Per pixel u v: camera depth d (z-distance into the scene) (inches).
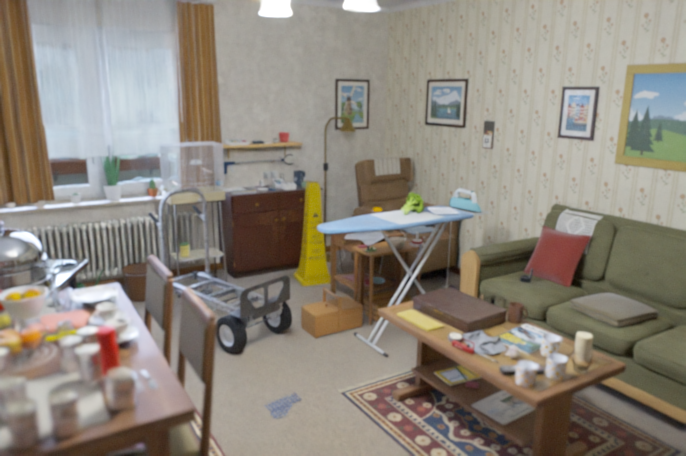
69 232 177.55
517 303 116.46
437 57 206.91
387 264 191.85
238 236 197.03
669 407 111.95
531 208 177.41
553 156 168.05
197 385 129.07
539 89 169.63
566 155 164.11
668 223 140.77
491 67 185.00
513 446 107.81
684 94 133.56
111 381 64.36
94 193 191.48
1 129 162.61
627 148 147.34
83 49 180.62
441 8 202.13
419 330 111.12
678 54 134.11
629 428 114.12
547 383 91.44
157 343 150.12
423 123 218.07
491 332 110.67
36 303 89.99
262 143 205.49
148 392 69.48
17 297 89.65
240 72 201.48
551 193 170.20
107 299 96.40
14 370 74.46
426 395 125.56
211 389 75.75
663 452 106.58
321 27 214.59
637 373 117.56
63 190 186.18
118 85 178.72
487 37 185.00
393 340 153.77
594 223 150.12
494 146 187.83
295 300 182.19
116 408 65.14
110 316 89.09
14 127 162.36
